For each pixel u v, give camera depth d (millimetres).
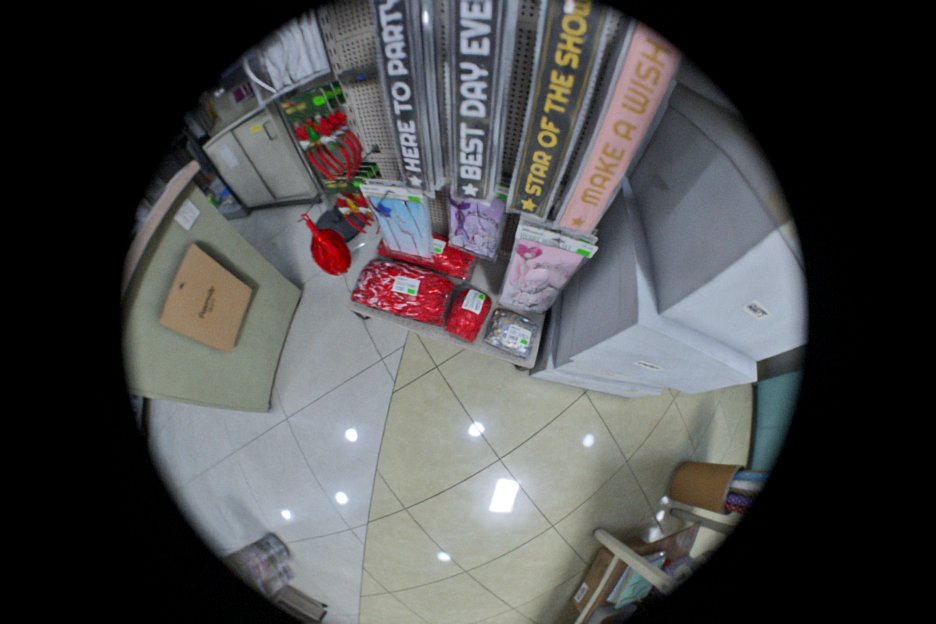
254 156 780
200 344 405
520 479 768
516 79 295
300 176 991
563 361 644
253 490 637
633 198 375
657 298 288
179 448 583
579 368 633
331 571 514
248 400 648
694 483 503
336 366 918
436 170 387
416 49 150
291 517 622
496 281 857
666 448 756
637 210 361
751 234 92
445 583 552
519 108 366
